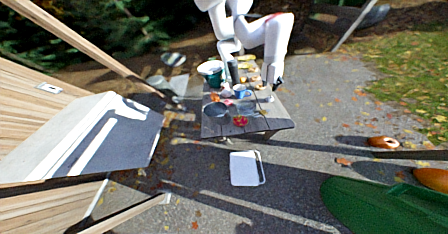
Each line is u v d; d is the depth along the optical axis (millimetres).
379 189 573
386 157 865
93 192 1211
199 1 357
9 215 786
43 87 1035
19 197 834
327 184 834
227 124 598
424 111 1088
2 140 825
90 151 871
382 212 475
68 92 1206
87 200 1147
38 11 589
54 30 652
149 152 1380
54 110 1091
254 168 814
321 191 866
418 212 386
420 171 796
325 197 809
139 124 1341
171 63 3116
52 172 684
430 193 401
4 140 832
